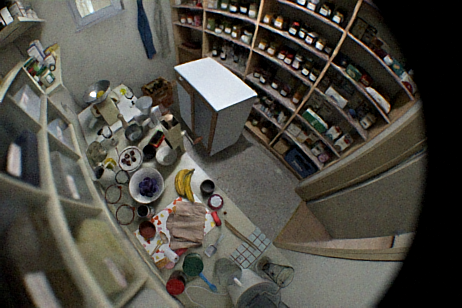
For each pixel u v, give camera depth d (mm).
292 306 340
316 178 1240
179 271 605
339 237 1085
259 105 1599
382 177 467
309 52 861
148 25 1340
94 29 1026
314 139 1241
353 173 740
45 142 213
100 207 313
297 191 1534
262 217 1484
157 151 871
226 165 1787
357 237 805
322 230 1298
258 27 875
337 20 377
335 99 749
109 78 1648
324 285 301
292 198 1543
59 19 671
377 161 495
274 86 1259
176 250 649
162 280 565
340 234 1058
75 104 1412
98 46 1218
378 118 523
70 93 1375
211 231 714
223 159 1824
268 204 1543
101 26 1052
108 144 980
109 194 820
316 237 1275
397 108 295
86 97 839
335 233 1137
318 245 1222
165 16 1416
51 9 530
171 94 2306
